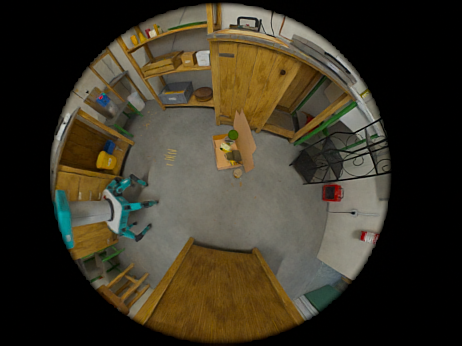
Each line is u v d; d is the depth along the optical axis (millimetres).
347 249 348
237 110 723
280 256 756
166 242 803
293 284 641
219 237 820
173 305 166
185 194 895
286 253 759
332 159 490
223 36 188
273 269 725
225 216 857
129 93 918
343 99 236
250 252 783
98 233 487
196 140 993
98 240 460
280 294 236
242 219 849
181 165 946
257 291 295
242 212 861
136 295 409
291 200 870
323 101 615
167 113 1080
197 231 831
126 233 494
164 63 451
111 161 778
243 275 433
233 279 396
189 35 329
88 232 365
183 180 919
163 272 722
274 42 171
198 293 267
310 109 821
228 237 819
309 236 780
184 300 208
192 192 899
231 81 464
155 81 826
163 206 874
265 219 844
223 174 926
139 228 822
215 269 473
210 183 912
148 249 777
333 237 601
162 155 970
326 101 589
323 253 631
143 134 1032
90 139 575
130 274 666
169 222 845
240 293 289
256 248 771
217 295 271
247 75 399
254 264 549
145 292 524
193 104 976
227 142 880
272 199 877
